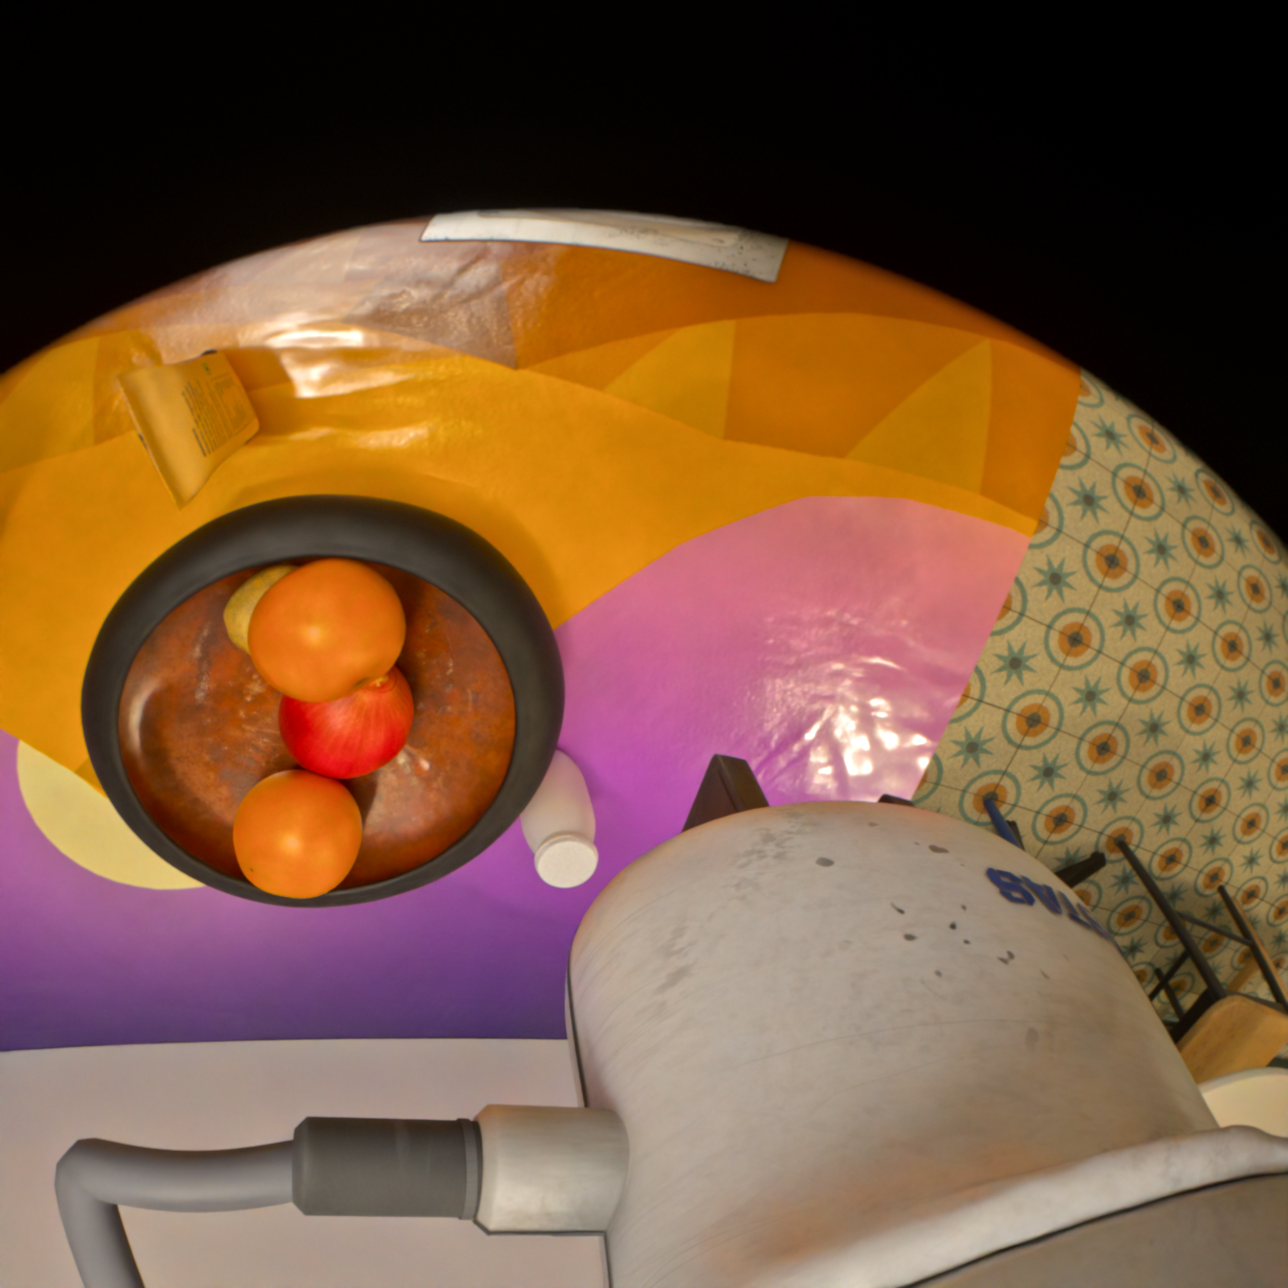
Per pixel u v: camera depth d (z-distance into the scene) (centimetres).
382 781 46.9
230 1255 61.5
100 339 18.6
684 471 34.8
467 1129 7.0
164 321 19.6
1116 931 176.5
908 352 25.0
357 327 24.5
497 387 29.5
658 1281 6.3
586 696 47.9
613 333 26.5
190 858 42.3
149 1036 69.3
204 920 59.5
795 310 23.6
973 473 32.7
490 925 64.1
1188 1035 140.0
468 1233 65.6
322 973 66.2
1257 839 145.9
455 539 30.3
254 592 32.3
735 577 41.0
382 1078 71.7
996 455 30.9
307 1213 6.8
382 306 23.3
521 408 30.9
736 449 33.4
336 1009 70.0
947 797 143.1
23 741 43.1
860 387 28.4
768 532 38.2
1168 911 141.6
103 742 35.1
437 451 32.8
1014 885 7.1
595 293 23.7
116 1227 6.6
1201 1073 150.6
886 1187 5.3
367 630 30.5
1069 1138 5.4
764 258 18.7
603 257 20.7
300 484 33.2
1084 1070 5.9
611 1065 7.5
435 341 26.3
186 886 56.5
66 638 37.9
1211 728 120.5
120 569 35.0
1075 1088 5.7
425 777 46.7
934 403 28.4
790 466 34.2
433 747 45.3
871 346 25.2
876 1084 5.9
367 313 23.7
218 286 17.9
